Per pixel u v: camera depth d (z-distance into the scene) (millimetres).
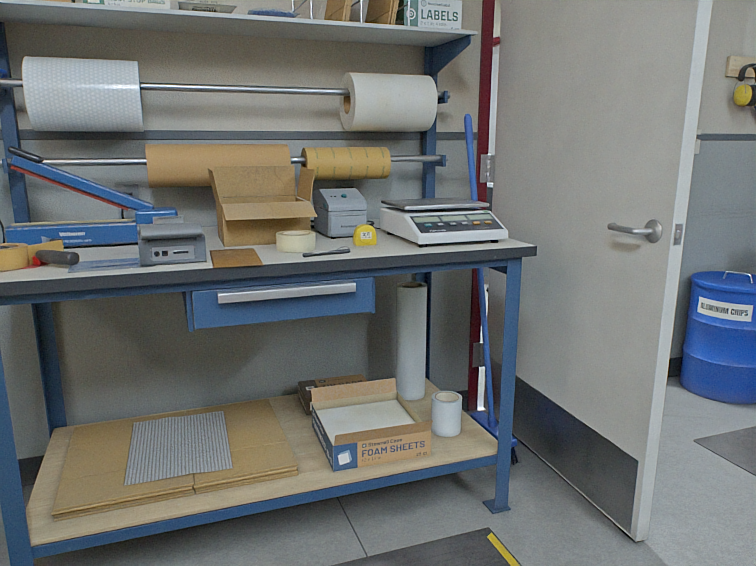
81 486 1690
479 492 2108
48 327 2033
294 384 2427
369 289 1666
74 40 1908
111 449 1891
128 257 1602
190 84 1912
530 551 1806
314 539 1859
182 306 2207
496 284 2542
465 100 2411
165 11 1667
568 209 2029
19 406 2091
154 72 2006
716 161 2932
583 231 1961
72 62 1746
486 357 2273
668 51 1572
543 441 2278
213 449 1892
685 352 2979
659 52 1601
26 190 1936
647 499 1802
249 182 1938
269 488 1742
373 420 2030
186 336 2236
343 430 1960
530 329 2311
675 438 2491
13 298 1369
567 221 2039
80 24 1827
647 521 1823
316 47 2167
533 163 2210
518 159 2307
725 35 2783
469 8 2332
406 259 1649
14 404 2084
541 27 2102
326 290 1587
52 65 1718
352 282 1617
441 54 2200
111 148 2012
